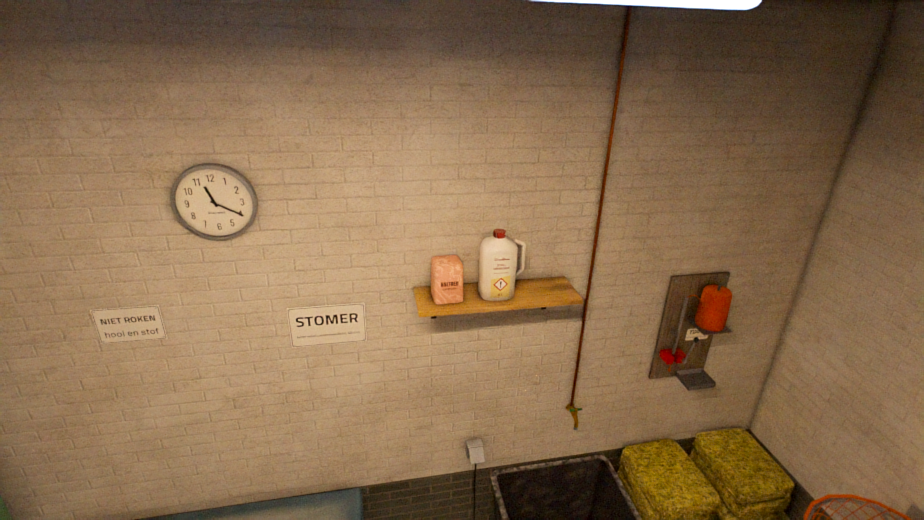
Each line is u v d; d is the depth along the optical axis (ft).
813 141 7.783
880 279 7.566
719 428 10.219
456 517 9.712
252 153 6.173
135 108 5.713
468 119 6.543
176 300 6.754
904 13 7.014
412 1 5.836
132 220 6.212
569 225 7.516
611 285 8.144
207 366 7.261
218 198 6.245
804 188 8.125
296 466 8.372
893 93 7.222
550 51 6.395
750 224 8.205
